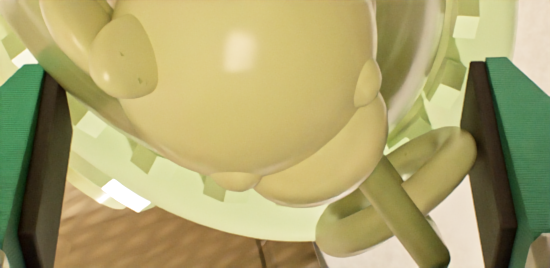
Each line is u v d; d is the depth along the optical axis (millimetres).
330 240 143
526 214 130
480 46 180
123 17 92
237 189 97
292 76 90
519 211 134
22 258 137
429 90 179
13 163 137
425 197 137
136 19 92
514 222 135
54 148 147
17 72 151
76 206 315
